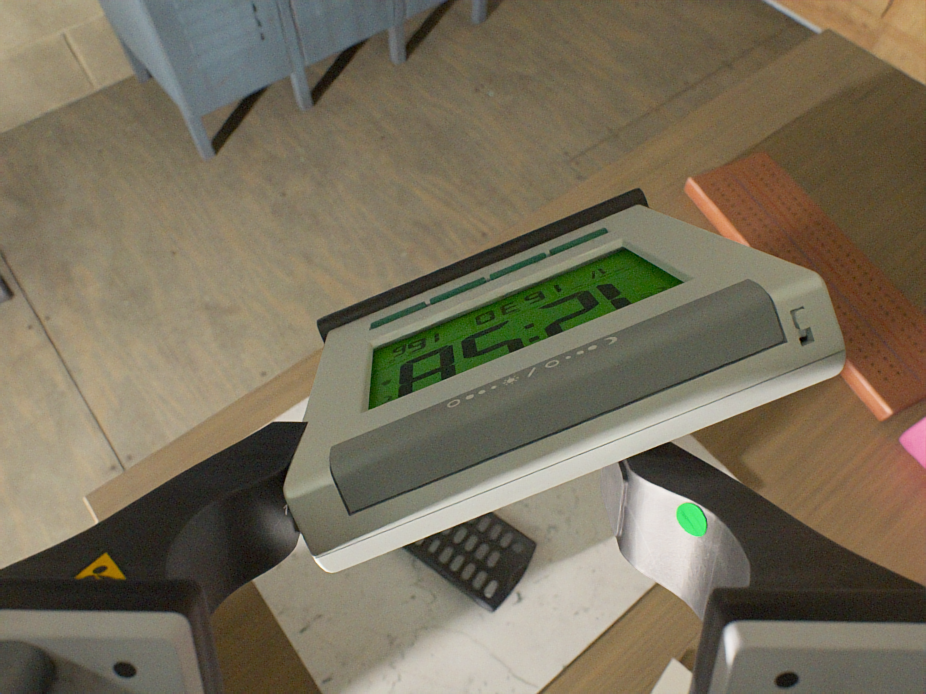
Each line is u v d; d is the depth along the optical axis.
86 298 1.491
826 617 0.086
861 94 0.723
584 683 0.439
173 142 1.732
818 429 0.528
